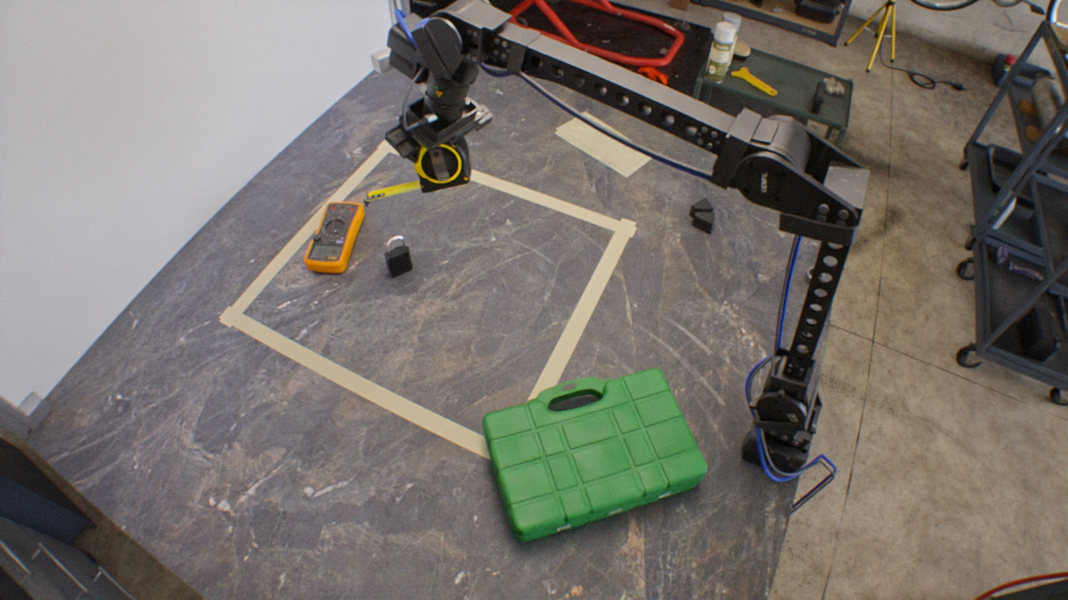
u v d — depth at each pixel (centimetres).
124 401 94.7
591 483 82.7
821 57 323.2
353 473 89.4
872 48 336.3
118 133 93.8
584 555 82.3
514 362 103.1
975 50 336.3
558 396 94.0
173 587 140.1
